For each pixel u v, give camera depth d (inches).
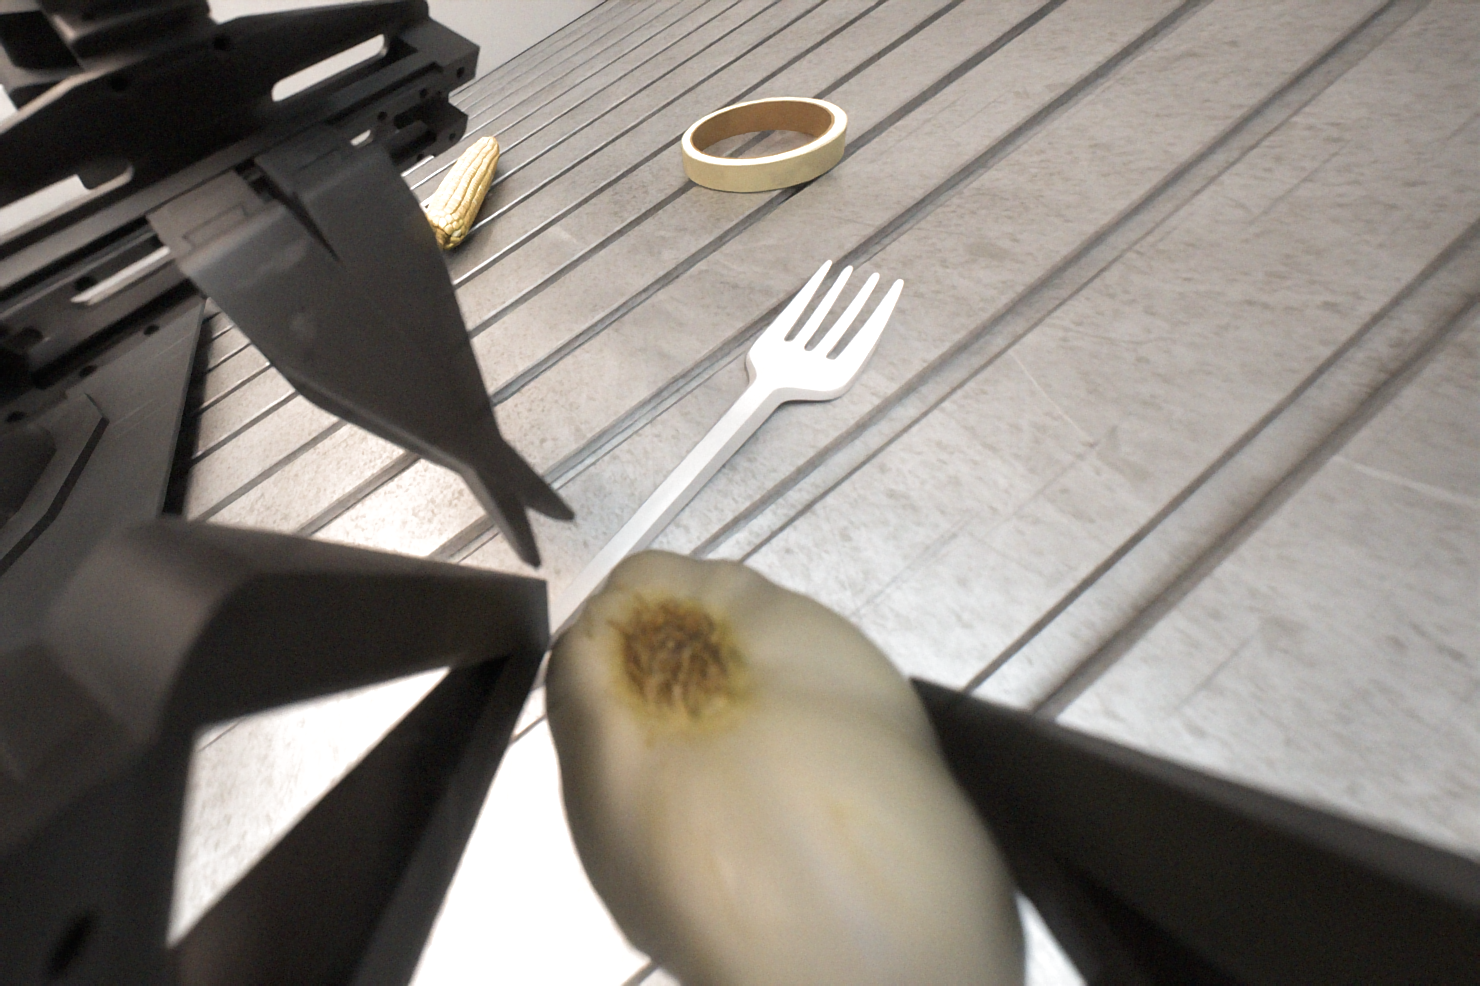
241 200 3.16
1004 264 7.00
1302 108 6.75
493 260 13.64
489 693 2.31
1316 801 3.22
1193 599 4.08
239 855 5.72
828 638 2.07
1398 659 3.46
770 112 11.94
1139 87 8.24
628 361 8.73
